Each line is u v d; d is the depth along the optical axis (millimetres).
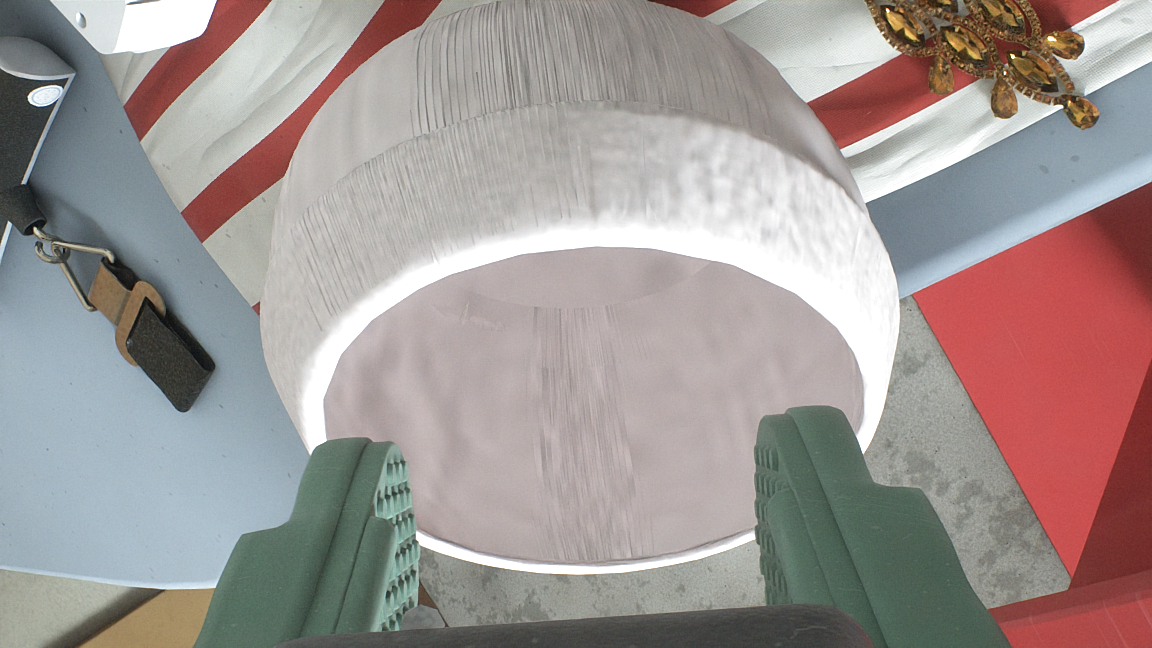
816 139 229
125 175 445
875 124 278
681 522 284
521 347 319
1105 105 250
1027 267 1122
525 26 218
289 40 372
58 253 474
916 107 271
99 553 567
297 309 211
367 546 124
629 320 323
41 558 604
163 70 409
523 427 310
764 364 305
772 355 303
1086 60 247
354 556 122
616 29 219
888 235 288
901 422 1271
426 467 283
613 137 197
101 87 433
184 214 432
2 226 487
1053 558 1232
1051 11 248
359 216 202
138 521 535
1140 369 1098
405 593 145
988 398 1192
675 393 315
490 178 195
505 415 310
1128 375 1107
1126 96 247
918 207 281
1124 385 1112
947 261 284
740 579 1476
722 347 314
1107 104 250
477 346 315
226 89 396
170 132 419
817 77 282
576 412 316
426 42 222
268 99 386
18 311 525
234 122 399
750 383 306
